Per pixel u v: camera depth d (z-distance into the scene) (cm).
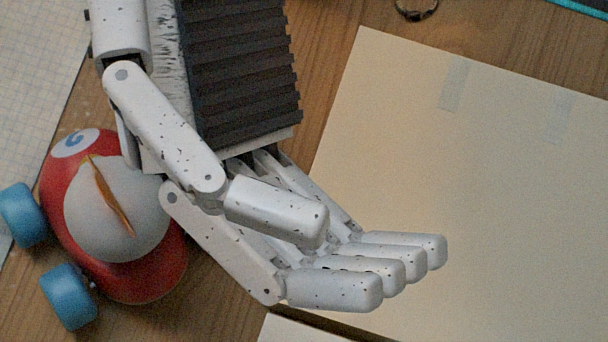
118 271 69.8
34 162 75.1
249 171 54.8
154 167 51.2
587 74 77.3
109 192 65.4
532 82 74.9
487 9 78.3
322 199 56.5
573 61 77.5
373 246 53.6
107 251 66.6
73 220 66.6
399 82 74.8
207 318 73.1
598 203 73.1
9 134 75.6
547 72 77.3
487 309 71.5
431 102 74.5
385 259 51.6
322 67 77.1
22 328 72.8
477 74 75.0
